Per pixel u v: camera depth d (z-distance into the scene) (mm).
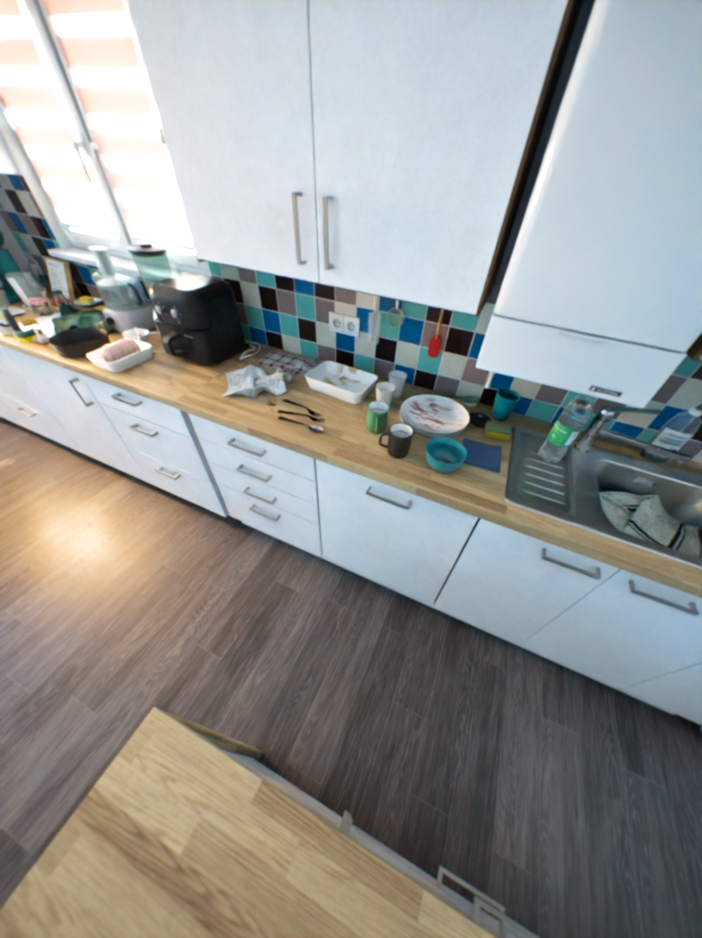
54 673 1294
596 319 720
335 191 790
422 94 627
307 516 1402
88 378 1404
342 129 710
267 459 1240
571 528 893
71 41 1123
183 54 738
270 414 1189
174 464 1614
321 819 468
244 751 967
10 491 1936
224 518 1904
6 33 1192
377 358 1416
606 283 674
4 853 962
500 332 816
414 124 659
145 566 1651
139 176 1339
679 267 616
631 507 1136
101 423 1654
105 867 420
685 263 610
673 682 1106
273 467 1259
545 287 720
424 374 1374
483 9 537
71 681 1279
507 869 1009
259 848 440
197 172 894
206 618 1488
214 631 1450
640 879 1013
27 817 1016
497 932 656
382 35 600
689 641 949
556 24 519
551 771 1185
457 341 1230
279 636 1454
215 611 1514
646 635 1008
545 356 810
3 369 1720
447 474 1019
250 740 1188
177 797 470
